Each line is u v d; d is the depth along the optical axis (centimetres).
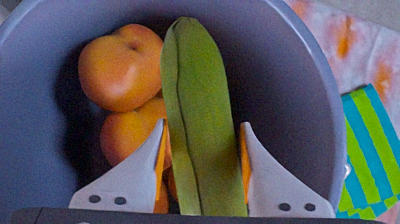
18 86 38.7
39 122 45.4
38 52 38.9
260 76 45.9
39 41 37.8
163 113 44.1
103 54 39.8
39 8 34.0
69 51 43.9
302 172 39.5
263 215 16.0
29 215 14.1
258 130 52.4
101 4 39.3
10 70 36.1
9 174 38.4
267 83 45.2
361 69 62.7
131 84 40.1
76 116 54.7
